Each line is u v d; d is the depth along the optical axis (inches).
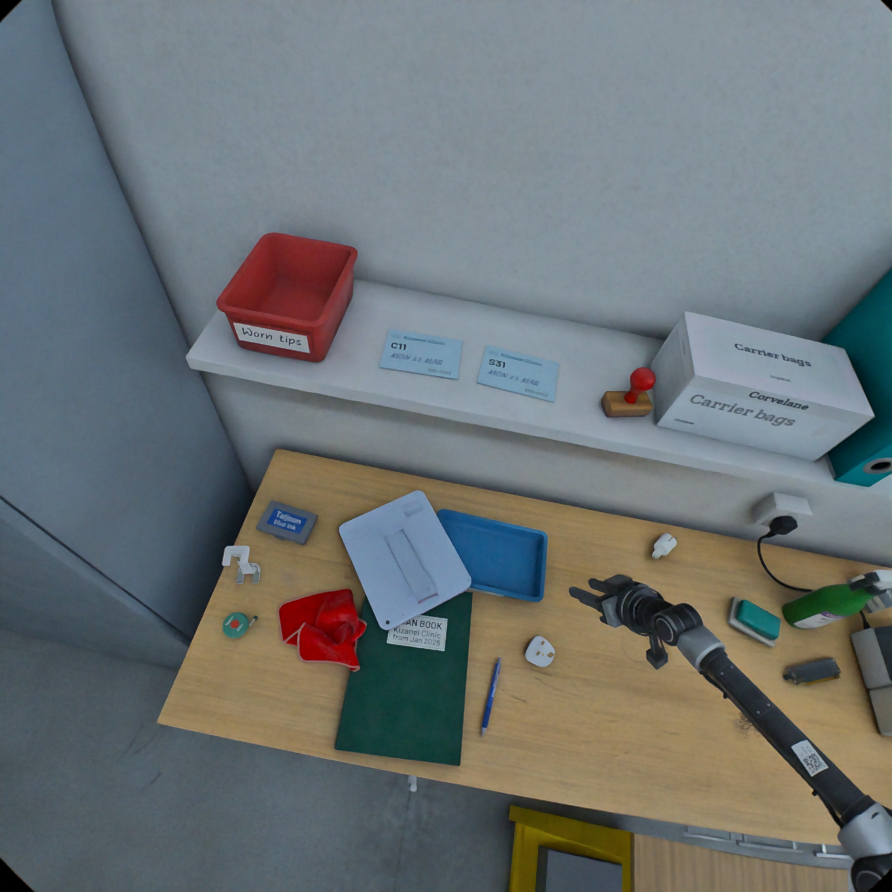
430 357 25.74
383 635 35.82
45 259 21.96
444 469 44.78
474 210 24.51
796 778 34.04
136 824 54.26
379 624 35.79
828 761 18.47
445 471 45.03
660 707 35.88
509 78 19.66
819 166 20.35
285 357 24.66
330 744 32.14
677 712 35.81
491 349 26.65
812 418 22.39
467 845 56.94
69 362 24.63
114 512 30.62
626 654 37.89
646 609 26.42
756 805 32.81
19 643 63.41
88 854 51.99
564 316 28.94
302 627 35.50
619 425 24.62
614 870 49.46
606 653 37.76
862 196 20.98
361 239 26.86
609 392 24.69
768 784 33.64
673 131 20.25
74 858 51.54
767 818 32.41
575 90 19.63
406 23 18.67
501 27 18.33
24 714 58.89
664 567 42.68
